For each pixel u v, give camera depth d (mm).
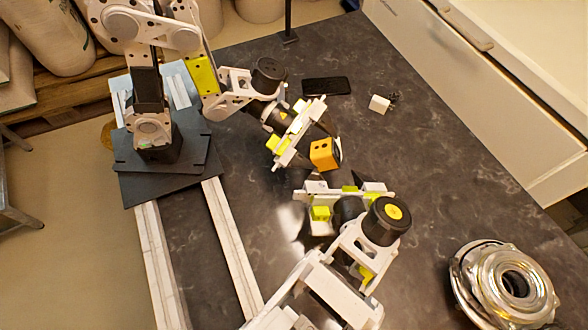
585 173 762
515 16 879
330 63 988
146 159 714
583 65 780
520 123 867
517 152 907
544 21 868
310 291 343
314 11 2298
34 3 1378
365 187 603
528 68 792
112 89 920
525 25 859
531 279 564
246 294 601
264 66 602
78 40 1615
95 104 1791
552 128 794
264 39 1043
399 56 1007
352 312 226
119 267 1353
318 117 675
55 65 1609
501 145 948
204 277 653
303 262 279
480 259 593
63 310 1267
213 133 843
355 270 452
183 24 452
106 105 1788
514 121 881
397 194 756
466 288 583
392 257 449
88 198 1517
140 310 1268
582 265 676
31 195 1522
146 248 643
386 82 948
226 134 842
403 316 620
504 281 657
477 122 998
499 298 542
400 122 869
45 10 1424
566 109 746
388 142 834
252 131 848
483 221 723
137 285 1317
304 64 984
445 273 663
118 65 1785
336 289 232
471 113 1007
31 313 1261
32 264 1357
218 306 625
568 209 1516
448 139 841
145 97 553
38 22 1432
